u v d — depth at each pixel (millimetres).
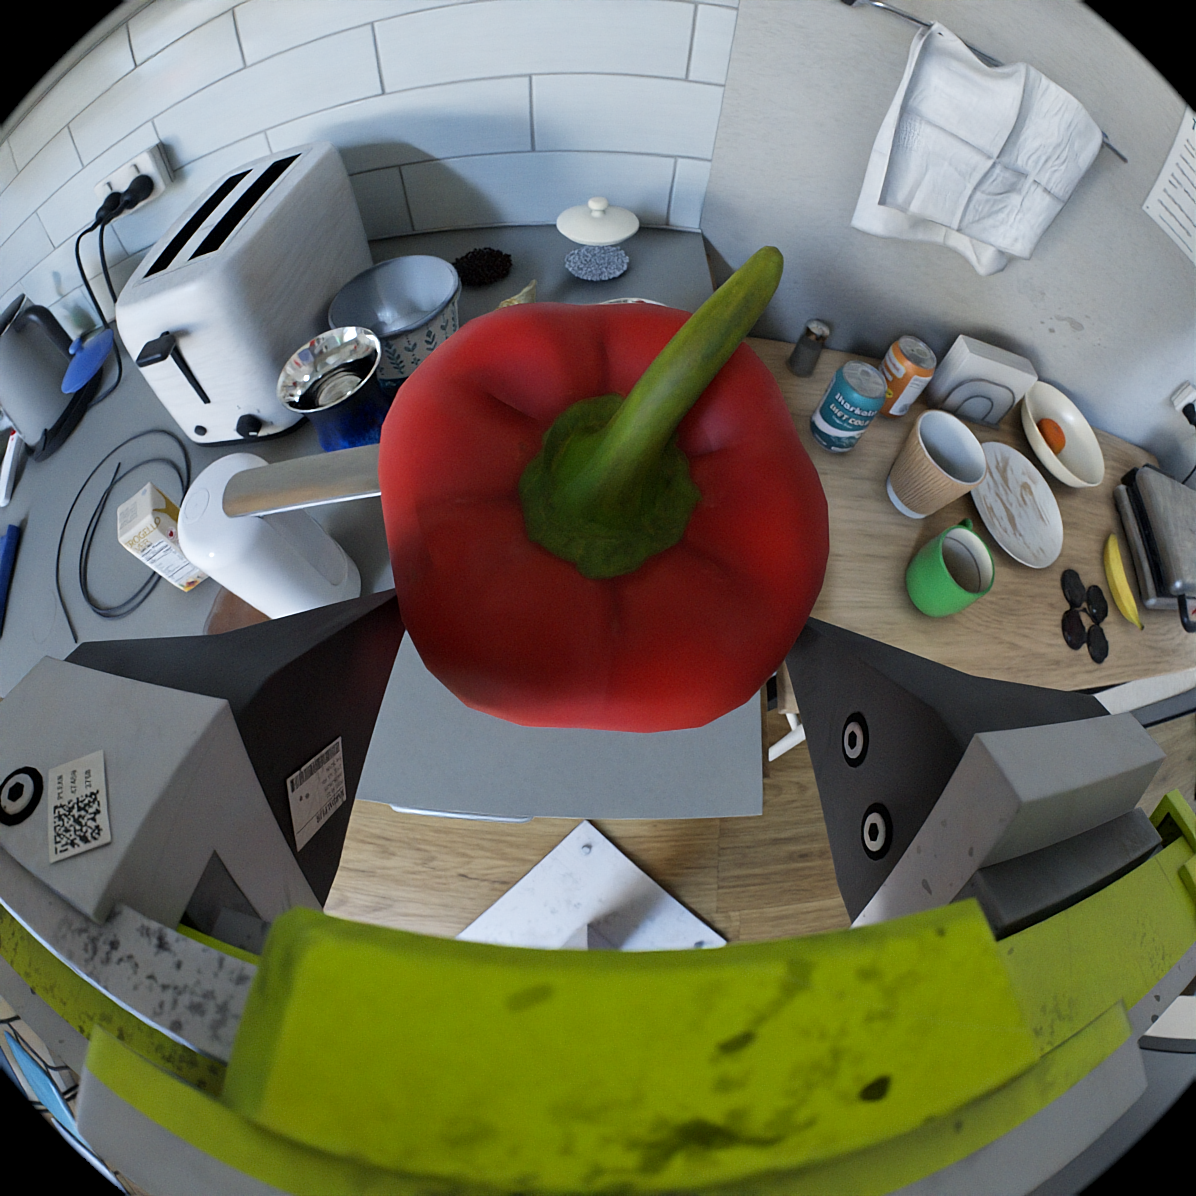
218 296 260
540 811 329
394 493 79
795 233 521
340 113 341
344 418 350
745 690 82
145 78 159
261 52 220
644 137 415
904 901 53
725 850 1139
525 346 80
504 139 414
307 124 342
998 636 548
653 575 81
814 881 1112
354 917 1042
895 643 542
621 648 76
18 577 361
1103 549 605
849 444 593
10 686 316
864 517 592
